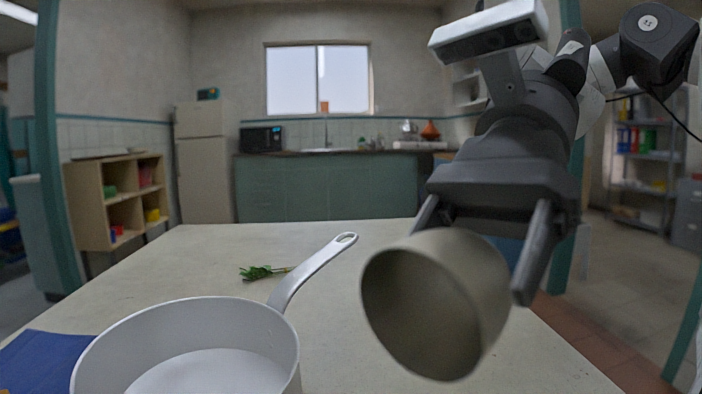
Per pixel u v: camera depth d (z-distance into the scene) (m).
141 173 1.960
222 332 0.321
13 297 1.436
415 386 0.276
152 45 2.294
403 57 3.393
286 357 0.286
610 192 3.548
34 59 1.137
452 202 0.232
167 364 0.281
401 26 3.322
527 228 0.188
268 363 0.304
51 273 1.445
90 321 0.344
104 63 1.678
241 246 0.707
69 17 1.265
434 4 3.243
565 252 1.659
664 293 1.472
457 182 0.204
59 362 0.249
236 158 2.867
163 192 2.196
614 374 0.960
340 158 2.969
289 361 0.280
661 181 2.649
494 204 0.203
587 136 3.817
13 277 1.712
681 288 1.475
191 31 3.081
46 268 1.435
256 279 0.532
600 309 1.467
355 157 2.982
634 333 1.183
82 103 1.503
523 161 0.180
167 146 2.711
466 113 2.962
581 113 0.257
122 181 1.776
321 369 0.306
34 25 2.277
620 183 3.141
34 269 1.425
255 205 2.966
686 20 0.262
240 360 0.306
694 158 2.237
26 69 1.218
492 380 0.272
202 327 0.314
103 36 1.619
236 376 0.280
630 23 0.333
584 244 1.815
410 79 3.447
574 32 0.239
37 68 1.150
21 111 1.259
